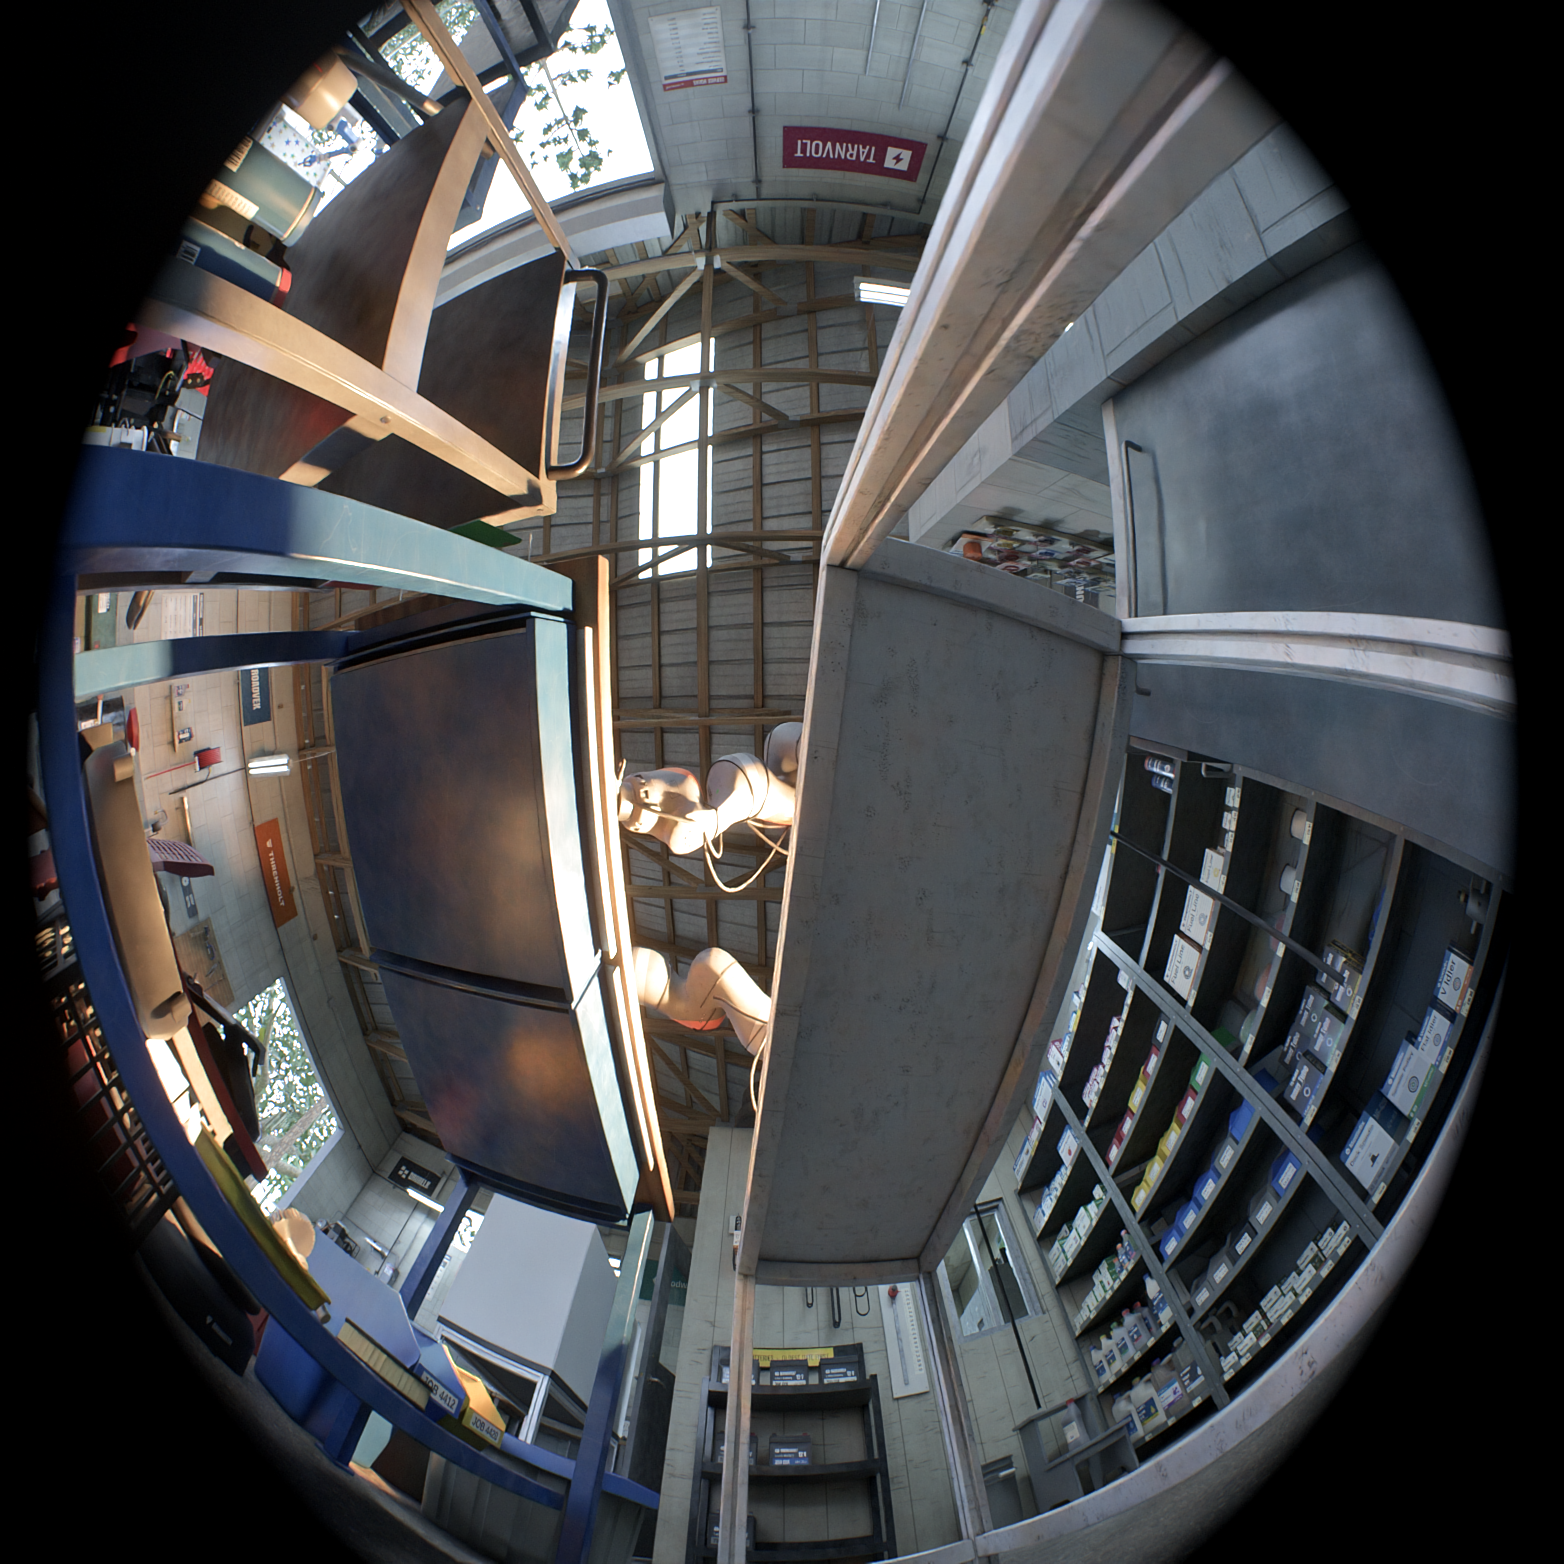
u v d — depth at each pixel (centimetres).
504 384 51.1
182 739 161.0
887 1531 53.9
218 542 8.5
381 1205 335.4
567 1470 31.8
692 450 415.3
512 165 26.5
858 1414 120.2
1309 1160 41.9
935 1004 57.4
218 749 205.1
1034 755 50.8
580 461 57.1
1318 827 69.1
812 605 410.1
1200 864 142.8
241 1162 31.1
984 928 55.2
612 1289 187.2
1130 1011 158.8
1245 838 105.1
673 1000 115.0
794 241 306.7
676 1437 108.3
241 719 248.6
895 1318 166.2
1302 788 70.4
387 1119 434.2
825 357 355.0
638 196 208.6
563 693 55.7
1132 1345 86.6
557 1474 30.5
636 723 340.7
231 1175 8.9
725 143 180.1
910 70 104.6
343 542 18.4
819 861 49.5
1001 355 10.2
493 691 49.2
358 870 54.6
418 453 52.5
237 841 246.0
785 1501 81.1
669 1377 162.4
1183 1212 95.1
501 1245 156.7
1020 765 51.0
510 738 50.3
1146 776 171.9
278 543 12.9
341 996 395.2
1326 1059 48.2
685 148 180.6
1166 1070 131.9
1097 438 69.6
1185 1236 84.0
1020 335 9.0
